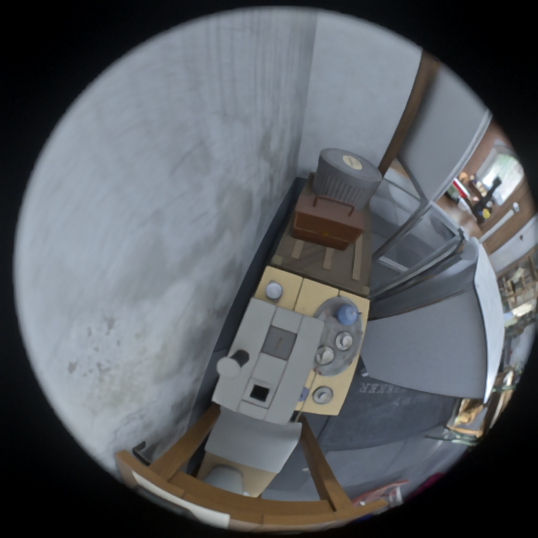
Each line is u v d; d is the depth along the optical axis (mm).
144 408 160
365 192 605
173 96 74
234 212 414
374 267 1133
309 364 280
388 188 1716
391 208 1502
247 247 639
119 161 74
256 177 456
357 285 591
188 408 402
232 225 434
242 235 540
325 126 652
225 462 330
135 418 118
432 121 215
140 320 183
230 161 287
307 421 598
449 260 311
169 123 104
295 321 319
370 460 379
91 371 62
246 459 350
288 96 332
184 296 308
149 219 161
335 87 378
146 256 176
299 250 636
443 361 228
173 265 247
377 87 266
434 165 322
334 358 419
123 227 121
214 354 618
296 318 321
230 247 477
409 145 500
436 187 338
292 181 1048
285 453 393
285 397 248
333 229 530
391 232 1320
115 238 113
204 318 438
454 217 381
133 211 128
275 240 1187
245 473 293
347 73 260
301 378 267
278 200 861
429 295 353
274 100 283
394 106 323
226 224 399
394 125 435
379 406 660
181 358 336
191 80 70
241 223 491
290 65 189
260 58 104
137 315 175
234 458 343
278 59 136
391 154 612
